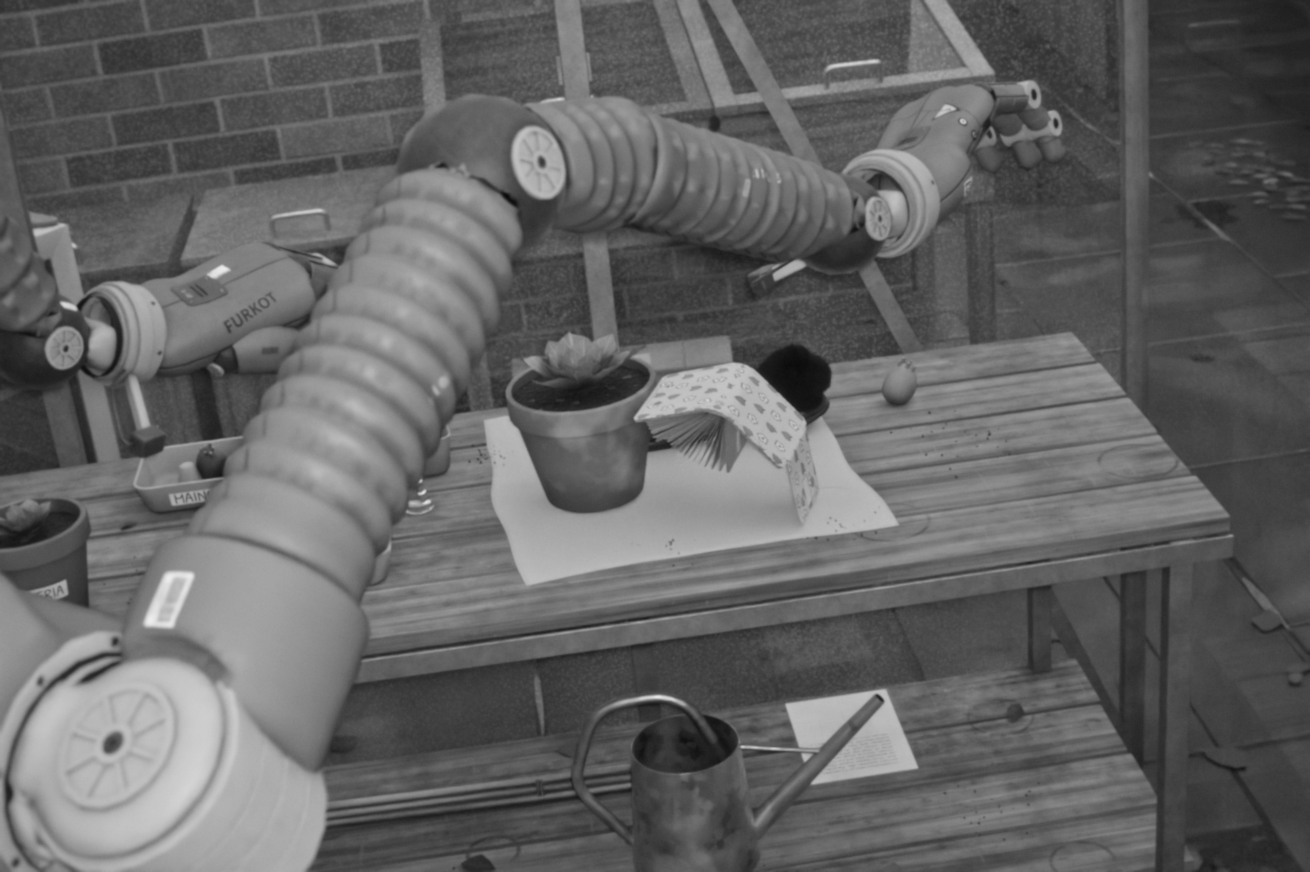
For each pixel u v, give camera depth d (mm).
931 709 2356
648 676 2397
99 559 1951
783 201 1452
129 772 950
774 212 1441
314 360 1106
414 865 2170
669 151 1340
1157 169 5356
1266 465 3650
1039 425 2021
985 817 2146
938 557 1784
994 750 2263
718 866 2062
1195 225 4909
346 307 1132
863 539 1831
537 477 2025
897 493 1911
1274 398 3920
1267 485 3575
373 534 1083
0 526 1841
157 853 936
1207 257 4692
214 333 1638
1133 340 2285
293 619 1006
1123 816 2120
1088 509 1840
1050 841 2094
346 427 1076
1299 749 2810
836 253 1542
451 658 1763
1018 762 2235
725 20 2075
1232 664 3038
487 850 2194
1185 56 6447
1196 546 1803
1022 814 2144
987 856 2082
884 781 2229
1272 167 5280
